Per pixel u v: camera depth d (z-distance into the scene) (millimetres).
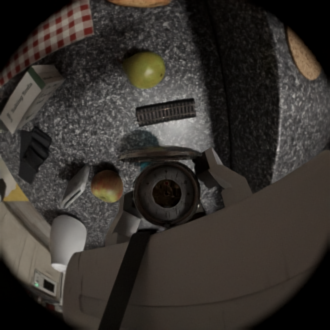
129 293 56
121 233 116
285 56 120
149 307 56
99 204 437
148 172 118
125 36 241
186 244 64
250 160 331
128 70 235
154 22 232
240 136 346
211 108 350
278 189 52
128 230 121
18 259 1148
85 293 79
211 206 522
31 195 381
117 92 300
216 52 282
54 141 322
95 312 67
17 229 1376
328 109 168
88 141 341
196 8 220
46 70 201
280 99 150
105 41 238
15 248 1193
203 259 56
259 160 294
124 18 217
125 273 67
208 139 391
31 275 1217
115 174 362
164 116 337
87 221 466
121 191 361
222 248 54
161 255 68
